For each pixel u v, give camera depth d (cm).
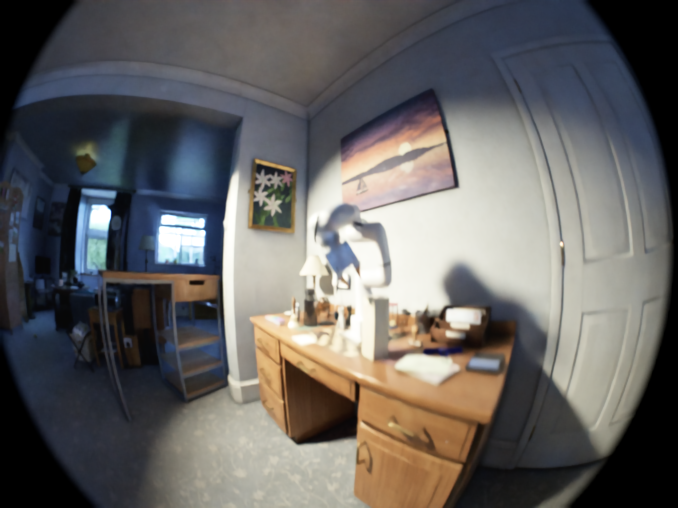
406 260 114.1
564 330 45.4
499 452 49.5
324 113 186.0
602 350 25.5
